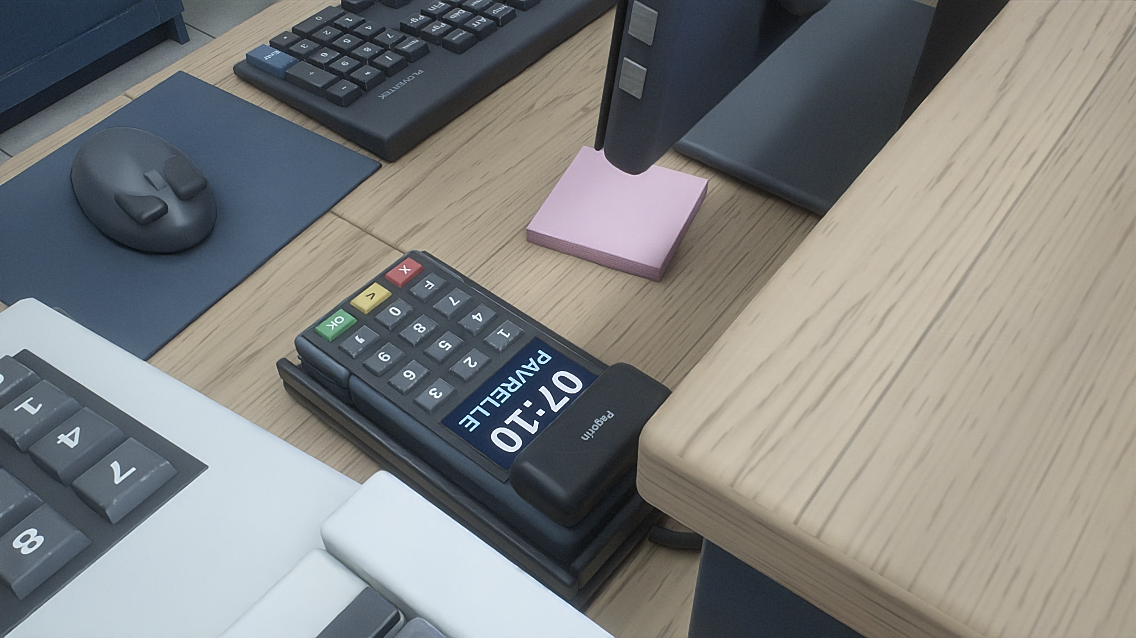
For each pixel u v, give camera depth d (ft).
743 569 0.938
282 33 2.206
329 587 0.771
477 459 1.387
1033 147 1.035
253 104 2.113
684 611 1.376
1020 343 0.865
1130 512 0.757
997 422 0.812
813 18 2.234
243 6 6.983
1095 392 0.830
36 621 0.827
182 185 1.775
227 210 1.899
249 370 1.659
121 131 1.877
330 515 0.792
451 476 1.435
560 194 1.882
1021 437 0.802
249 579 0.811
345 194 1.930
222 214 1.892
